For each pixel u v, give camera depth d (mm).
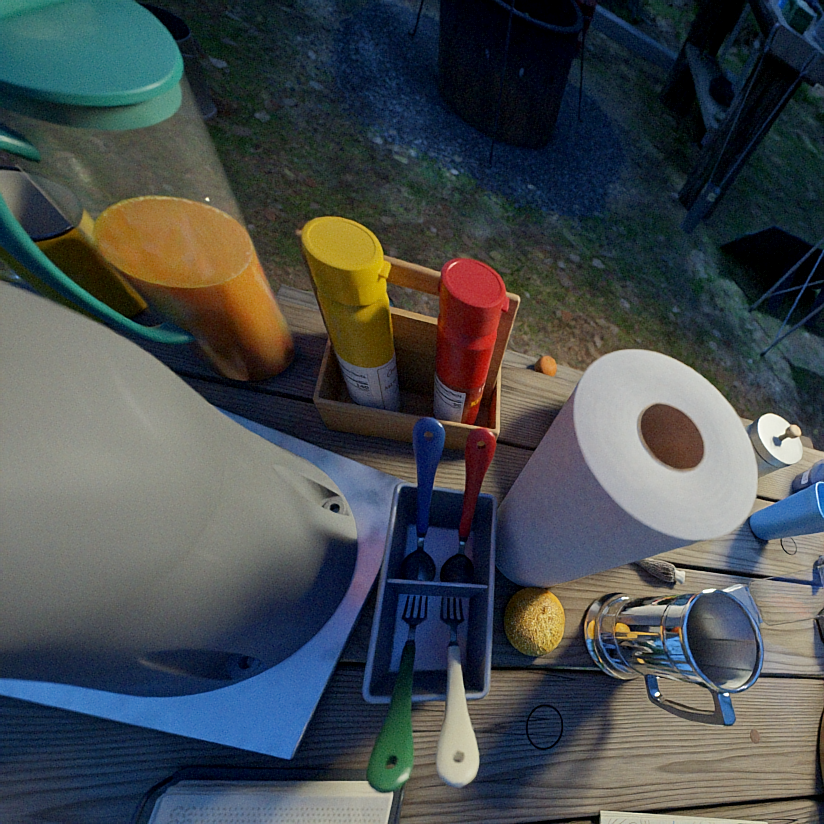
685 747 359
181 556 143
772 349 2131
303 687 268
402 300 1373
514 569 319
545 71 1741
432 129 1802
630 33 2990
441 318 257
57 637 122
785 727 404
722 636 289
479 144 1888
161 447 129
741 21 2740
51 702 225
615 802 322
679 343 1851
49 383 106
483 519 307
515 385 448
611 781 326
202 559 154
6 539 97
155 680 198
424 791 280
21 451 98
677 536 151
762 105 1893
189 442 140
